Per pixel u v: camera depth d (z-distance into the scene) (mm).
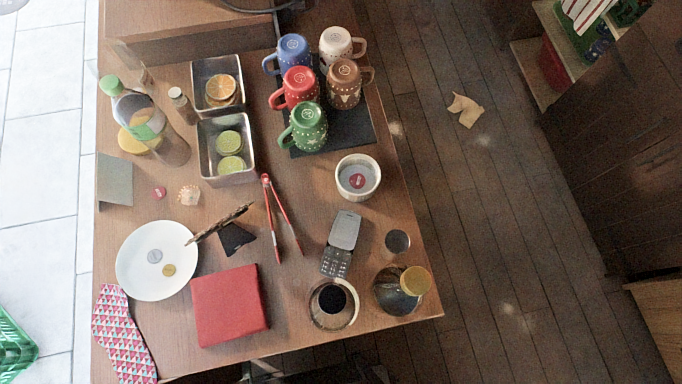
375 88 824
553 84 1862
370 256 690
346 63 732
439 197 1745
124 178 721
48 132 1833
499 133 1873
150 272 667
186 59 836
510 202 1741
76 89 1925
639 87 1274
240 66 768
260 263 682
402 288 426
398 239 645
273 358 1486
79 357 1476
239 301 638
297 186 738
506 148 1843
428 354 1501
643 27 1219
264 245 694
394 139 1851
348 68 728
